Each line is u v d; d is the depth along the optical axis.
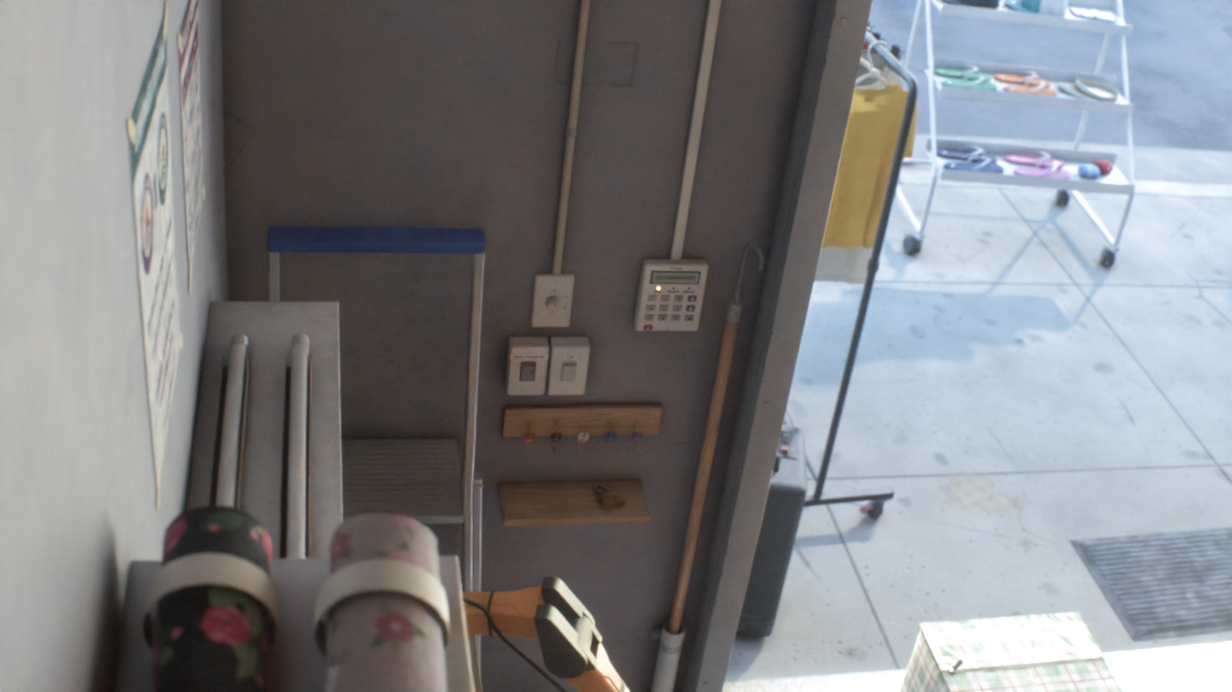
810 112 2.487
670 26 2.427
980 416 4.836
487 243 2.604
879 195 3.934
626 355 2.800
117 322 1.183
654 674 3.277
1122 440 4.814
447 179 2.516
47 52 0.860
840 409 4.014
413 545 1.188
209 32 2.052
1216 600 4.136
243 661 1.053
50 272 0.886
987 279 5.667
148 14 1.348
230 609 1.090
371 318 2.648
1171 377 5.207
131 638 1.167
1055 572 4.180
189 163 1.782
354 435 2.791
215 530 1.161
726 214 2.660
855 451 4.582
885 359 5.069
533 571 3.079
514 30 2.381
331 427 1.932
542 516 2.845
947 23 8.290
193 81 1.810
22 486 0.798
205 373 1.999
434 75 2.400
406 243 2.440
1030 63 7.902
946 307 5.436
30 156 0.818
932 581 4.087
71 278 0.962
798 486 3.517
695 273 2.689
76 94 0.968
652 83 2.482
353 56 2.354
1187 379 5.209
